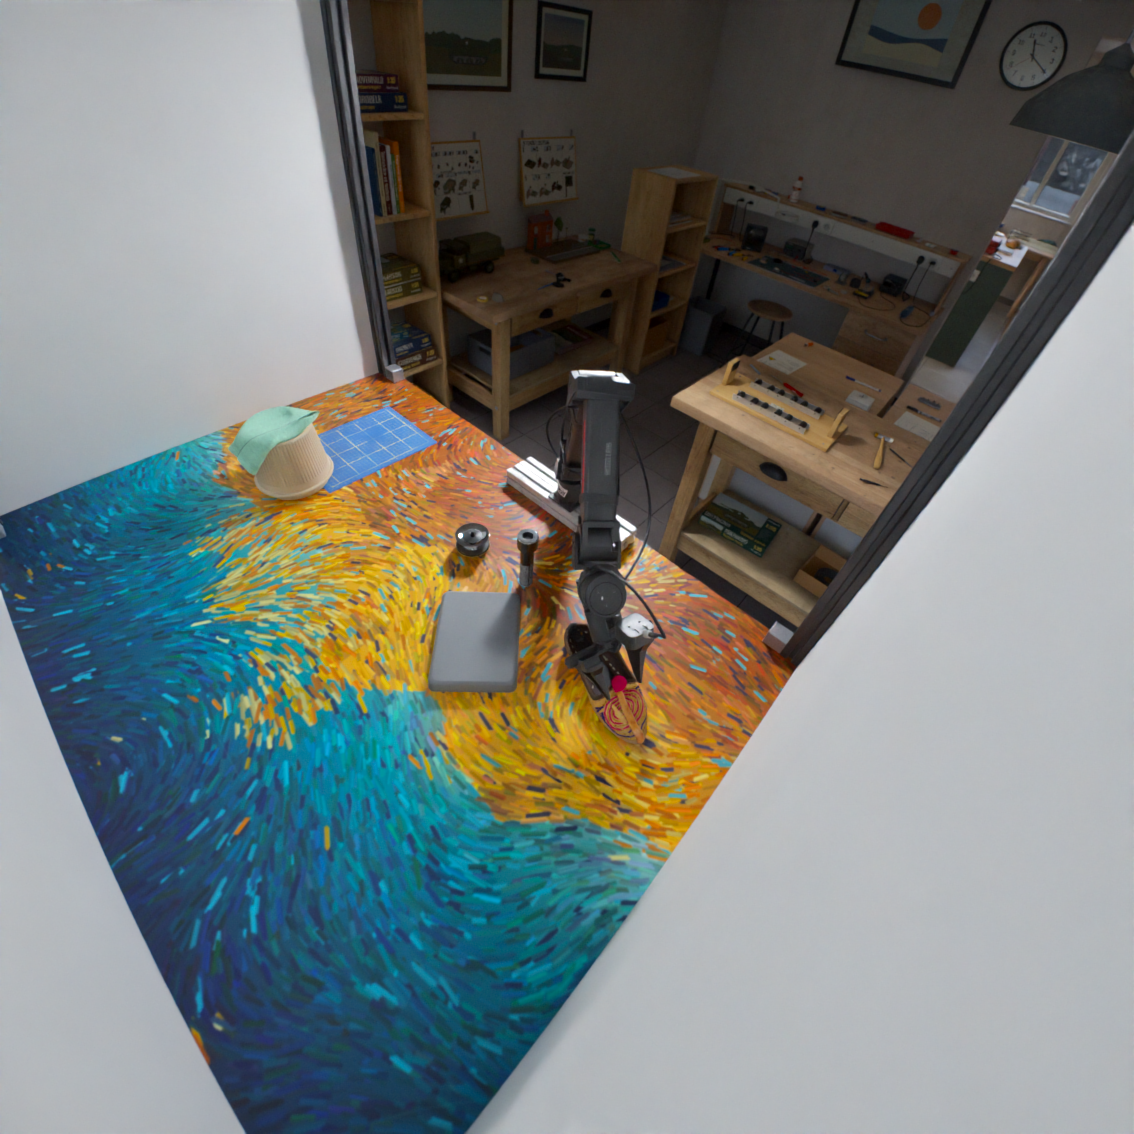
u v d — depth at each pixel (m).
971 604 0.204
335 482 1.169
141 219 0.918
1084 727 0.088
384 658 0.879
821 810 0.209
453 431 1.361
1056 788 0.085
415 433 1.332
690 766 0.810
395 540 1.071
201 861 0.636
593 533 0.792
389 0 1.590
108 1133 0.326
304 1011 0.546
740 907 0.218
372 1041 0.537
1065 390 0.283
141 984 0.500
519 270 2.650
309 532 1.058
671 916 0.360
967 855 0.096
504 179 2.609
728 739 0.849
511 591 1.014
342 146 1.107
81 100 0.765
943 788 0.125
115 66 0.773
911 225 3.084
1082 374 0.265
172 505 1.063
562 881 0.677
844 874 0.144
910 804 0.136
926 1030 0.073
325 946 0.593
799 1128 0.082
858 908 0.122
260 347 1.225
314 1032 0.535
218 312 1.112
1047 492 0.200
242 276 1.110
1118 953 0.054
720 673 0.937
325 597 0.951
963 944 0.080
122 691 0.776
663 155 3.444
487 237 2.474
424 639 0.915
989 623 0.171
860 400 1.880
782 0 2.896
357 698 0.823
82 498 1.045
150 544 0.984
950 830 0.108
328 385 1.423
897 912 0.105
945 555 0.322
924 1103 0.063
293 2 0.900
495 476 1.252
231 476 1.146
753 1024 0.128
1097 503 0.146
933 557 0.359
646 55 2.842
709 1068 0.131
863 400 1.880
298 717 0.789
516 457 1.313
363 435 1.302
